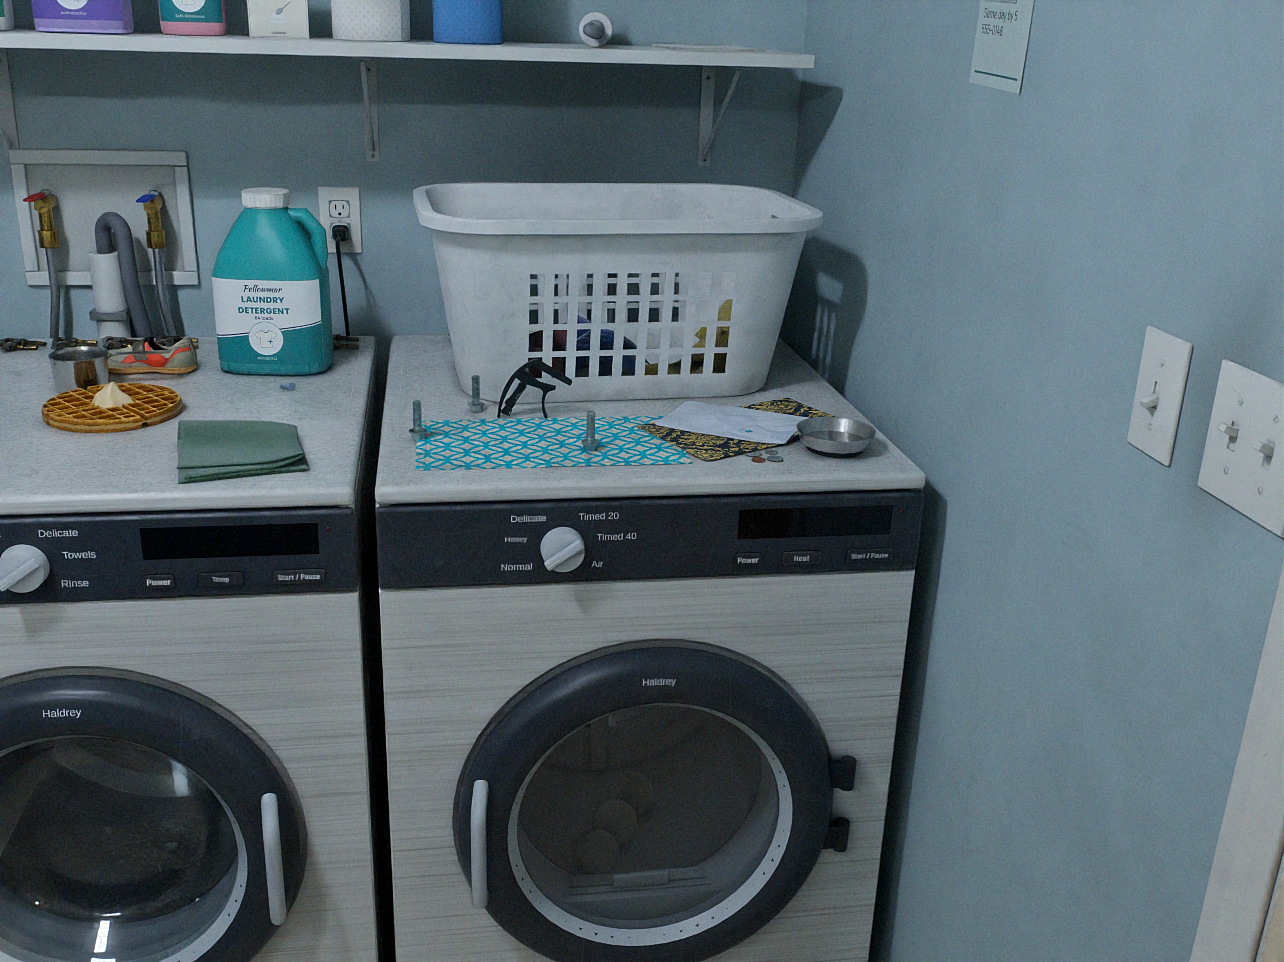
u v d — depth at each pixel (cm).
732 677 158.3
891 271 178.8
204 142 207.9
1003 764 147.0
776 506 154.6
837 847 172.1
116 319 208.9
